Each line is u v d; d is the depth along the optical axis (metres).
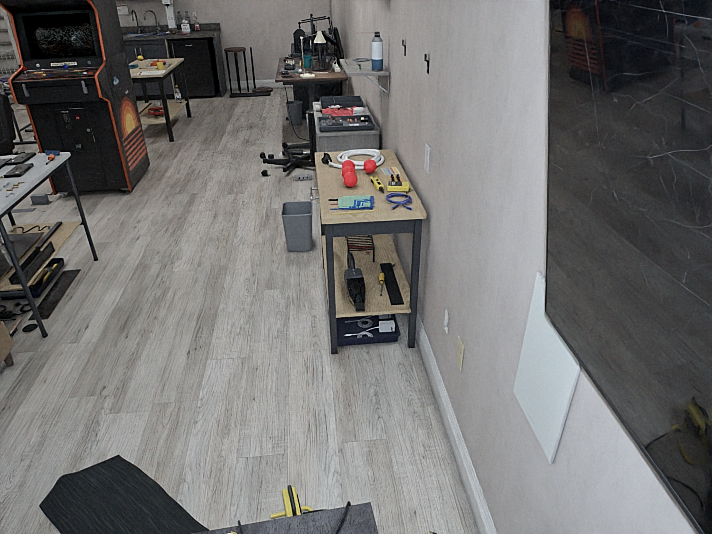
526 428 1.283
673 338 0.544
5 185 2.514
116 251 3.470
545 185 1.097
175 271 3.228
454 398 1.974
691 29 0.420
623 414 0.699
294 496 1.661
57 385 2.336
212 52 7.629
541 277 1.133
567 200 0.740
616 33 0.529
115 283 3.111
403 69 2.547
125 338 2.639
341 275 2.704
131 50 7.213
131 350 2.555
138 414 2.181
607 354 0.712
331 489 1.857
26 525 1.727
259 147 5.477
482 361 1.605
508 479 1.432
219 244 3.541
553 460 1.138
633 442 0.833
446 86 1.804
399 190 2.364
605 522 0.930
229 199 4.237
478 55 1.455
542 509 1.210
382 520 1.748
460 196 1.728
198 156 5.242
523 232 1.230
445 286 2.006
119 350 2.555
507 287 1.356
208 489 1.859
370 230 2.193
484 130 1.451
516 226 1.270
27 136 6.057
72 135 4.053
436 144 2.000
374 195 2.329
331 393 2.284
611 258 0.646
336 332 2.450
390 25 2.824
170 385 2.335
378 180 2.427
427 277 2.317
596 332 0.734
